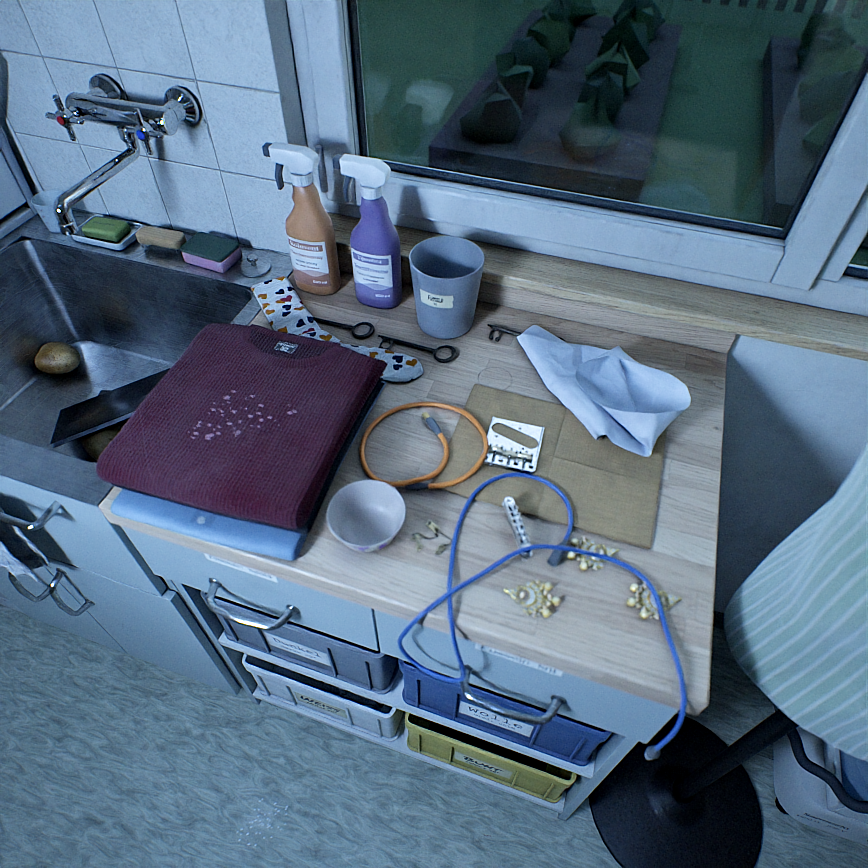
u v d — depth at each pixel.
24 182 1.271
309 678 1.494
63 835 1.353
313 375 0.872
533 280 1.048
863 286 0.961
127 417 1.177
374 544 0.741
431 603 0.747
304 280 1.114
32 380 1.349
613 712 0.796
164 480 0.756
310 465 0.768
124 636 1.378
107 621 1.328
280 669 1.507
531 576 0.771
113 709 1.523
